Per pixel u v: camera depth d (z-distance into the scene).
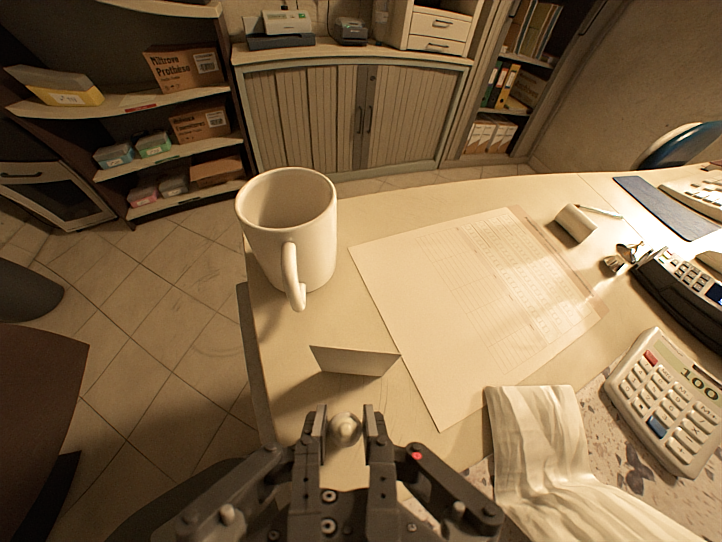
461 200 0.354
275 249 0.182
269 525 0.074
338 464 0.173
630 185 0.497
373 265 0.274
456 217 0.332
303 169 0.206
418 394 0.207
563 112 1.489
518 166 1.912
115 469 0.638
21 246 0.993
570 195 0.413
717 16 0.901
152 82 0.919
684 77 0.961
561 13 1.236
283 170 0.205
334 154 1.347
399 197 0.343
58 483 0.586
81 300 0.934
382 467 0.103
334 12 0.992
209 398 0.812
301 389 0.200
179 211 1.272
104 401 0.738
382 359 0.152
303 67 0.911
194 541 0.067
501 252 0.305
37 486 0.533
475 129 1.575
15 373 0.533
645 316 0.277
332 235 0.208
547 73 1.442
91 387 0.754
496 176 1.763
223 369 0.873
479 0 0.833
